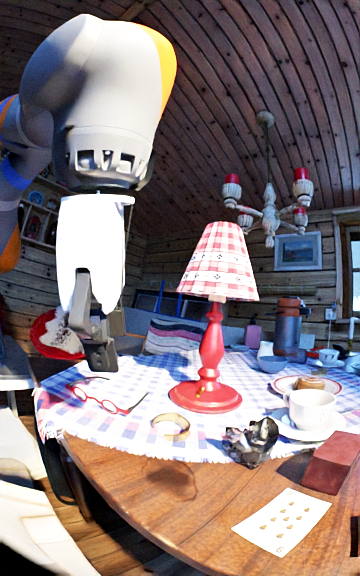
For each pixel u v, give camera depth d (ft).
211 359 1.274
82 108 0.388
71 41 0.242
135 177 0.574
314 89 2.739
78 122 0.397
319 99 2.873
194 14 1.963
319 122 3.291
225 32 2.229
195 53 2.708
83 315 0.409
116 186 0.548
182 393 1.166
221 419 0.963
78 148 0.418
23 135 0.688
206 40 2.433
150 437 0.695
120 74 0.380
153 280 8.676
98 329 0.473
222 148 4.638
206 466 0.533
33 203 5.019
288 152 4.185
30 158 1.139
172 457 0.569
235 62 2.741
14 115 0.638
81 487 0.789
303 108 3.167
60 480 0.868
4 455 0.629
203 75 3.114
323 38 1.802
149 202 7.294
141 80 0.429
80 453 0.433
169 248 8.622
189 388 1.233
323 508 0.211
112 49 0.324
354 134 3.164
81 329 0.399
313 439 0.624
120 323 0.777
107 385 1.173
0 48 1.172
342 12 1.193
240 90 3.245
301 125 3.506
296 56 2.302
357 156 3.551
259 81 2.971
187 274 1.391
